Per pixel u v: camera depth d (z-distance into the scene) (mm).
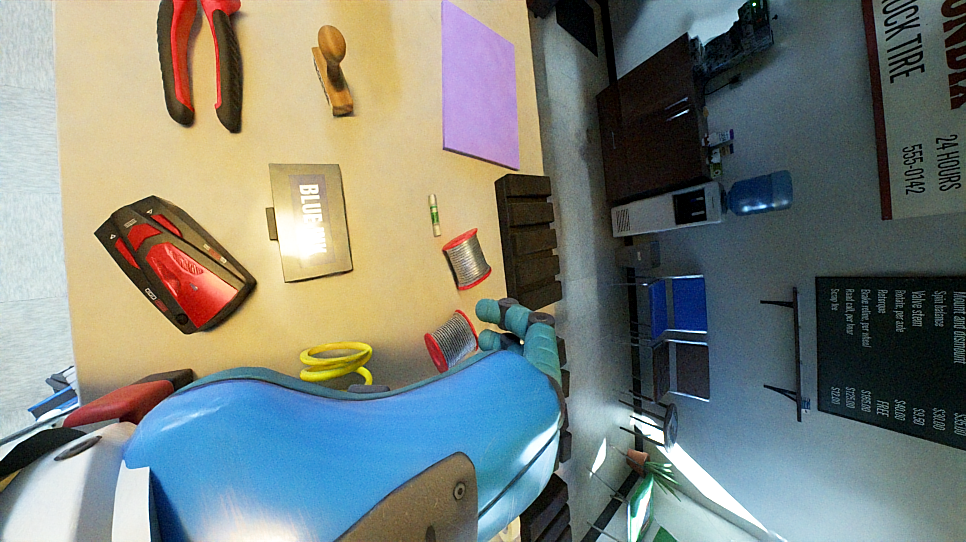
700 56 1815
